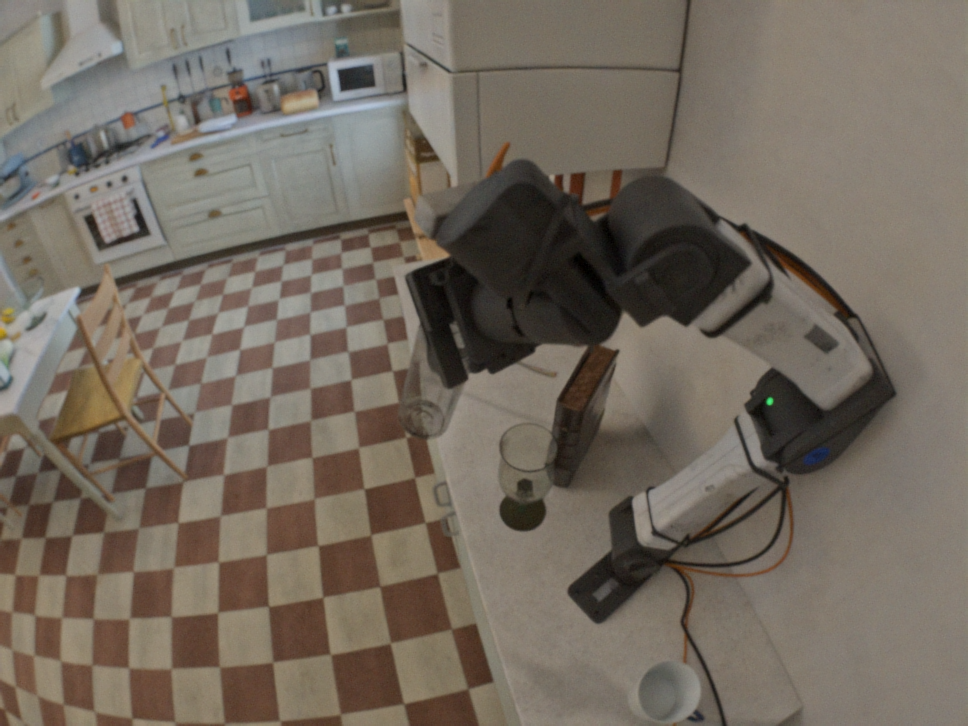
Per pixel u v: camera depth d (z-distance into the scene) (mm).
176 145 2314
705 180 521
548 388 884
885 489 333
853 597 368
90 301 2723
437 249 1383
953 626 221
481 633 1047
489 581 614
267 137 2499
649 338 743
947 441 262
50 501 1538
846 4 248
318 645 1255
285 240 3052
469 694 1158
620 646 535
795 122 363
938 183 234
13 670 858
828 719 372
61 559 1342
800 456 340
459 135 489
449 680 1189
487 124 489
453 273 347
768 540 516
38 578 1247
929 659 240
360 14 2600
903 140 254
